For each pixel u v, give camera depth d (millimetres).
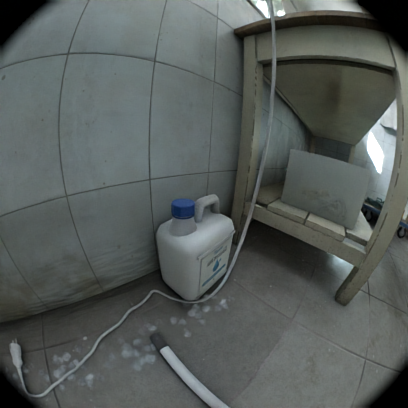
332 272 437
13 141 108
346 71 184
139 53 201
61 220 230
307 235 387
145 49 203
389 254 442
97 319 264
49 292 223
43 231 202
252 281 443
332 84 294
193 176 444
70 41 90
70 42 92
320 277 425
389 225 178
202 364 210
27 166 148
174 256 314
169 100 304
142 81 242
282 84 458
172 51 241
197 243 297
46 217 203
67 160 208
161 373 181
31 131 132
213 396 132
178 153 381
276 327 284
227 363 211
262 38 273
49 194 199
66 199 229
